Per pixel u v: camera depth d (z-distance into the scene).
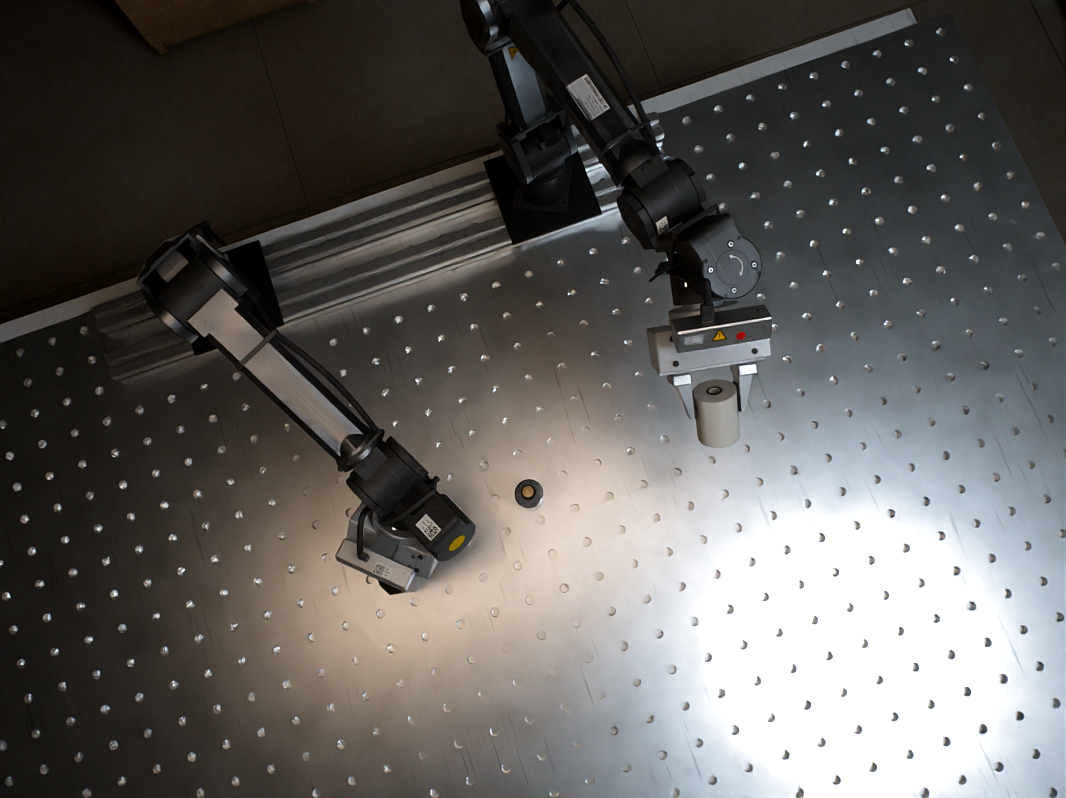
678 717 1.211
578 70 0.885
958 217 1.313
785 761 1.192
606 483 1.275
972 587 1.218
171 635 1.275
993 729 1.183
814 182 1.337
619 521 1.264
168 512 1.308
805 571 1.235
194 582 1.286
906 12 1.381
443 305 1.339
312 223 1.379
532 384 1.308
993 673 1.196
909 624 1.214
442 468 1.294
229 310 0.913
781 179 1.341
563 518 1.270
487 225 1.315
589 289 1.329
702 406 0.921
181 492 1.312
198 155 2.209
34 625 1.290
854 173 1.336
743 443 1.273
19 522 1.319
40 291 2.169
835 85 1.363
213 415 1.336
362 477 0.953
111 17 2.295
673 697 1.216
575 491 1.276
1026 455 1.245
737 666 1.218
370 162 2.176
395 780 1.219
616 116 0.880
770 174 1.344
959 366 1.273
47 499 1.323
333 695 1.245
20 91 2.273
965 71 1.354
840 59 1.370
